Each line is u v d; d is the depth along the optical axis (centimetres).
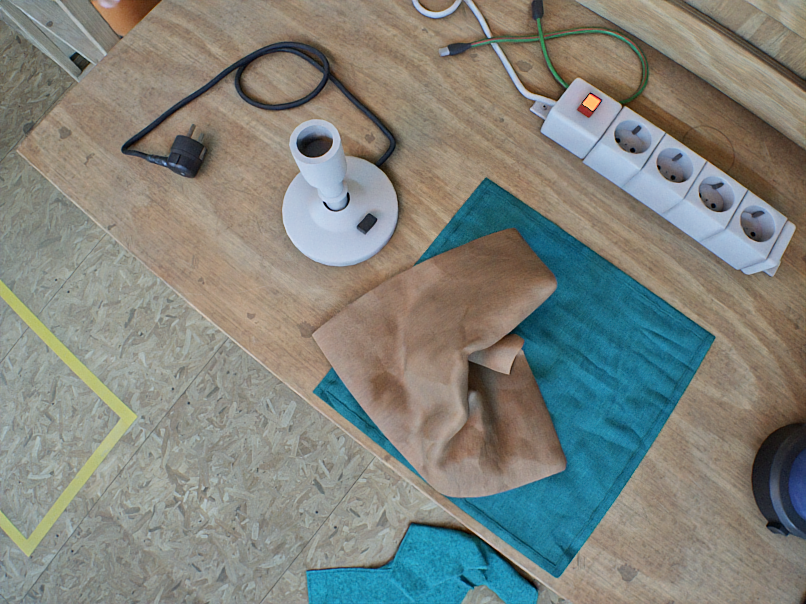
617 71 48.6
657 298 43.3
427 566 116.2
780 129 46.4
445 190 46.0
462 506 39.8
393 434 40.9
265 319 43.8
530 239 44.7
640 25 47.8
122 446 126.2
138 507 122.7
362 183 44.1
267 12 51.1
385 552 119.3
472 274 39.9
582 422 41.1
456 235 45.0
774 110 45.1
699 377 41.7
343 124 47.8
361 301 42.4
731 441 40.4
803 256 43.9
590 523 39.2
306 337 43.3
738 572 37.9
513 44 49.5
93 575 118.8
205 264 45.0
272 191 46.4
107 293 135.6
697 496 39.5
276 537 120.6
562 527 39.3
